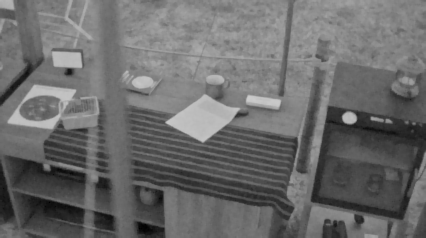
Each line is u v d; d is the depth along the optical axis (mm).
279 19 5171
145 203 2809
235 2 5416
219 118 2716
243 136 2616
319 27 5076
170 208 2612
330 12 5313
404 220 2572
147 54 4644
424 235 2820
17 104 2767
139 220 2752
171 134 2614
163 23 5058
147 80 2930
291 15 2639
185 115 2727
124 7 5286
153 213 2777
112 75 723
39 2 5344
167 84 2928
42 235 3045
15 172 2906
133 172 2482
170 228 2691
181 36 4884
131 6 5304
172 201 2582
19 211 3015
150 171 2459
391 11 5378
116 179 828
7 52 4631
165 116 2718
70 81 2931
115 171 819
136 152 2511
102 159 2496
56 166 2664
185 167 2443
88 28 4963
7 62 3062
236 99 2840
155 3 5361
